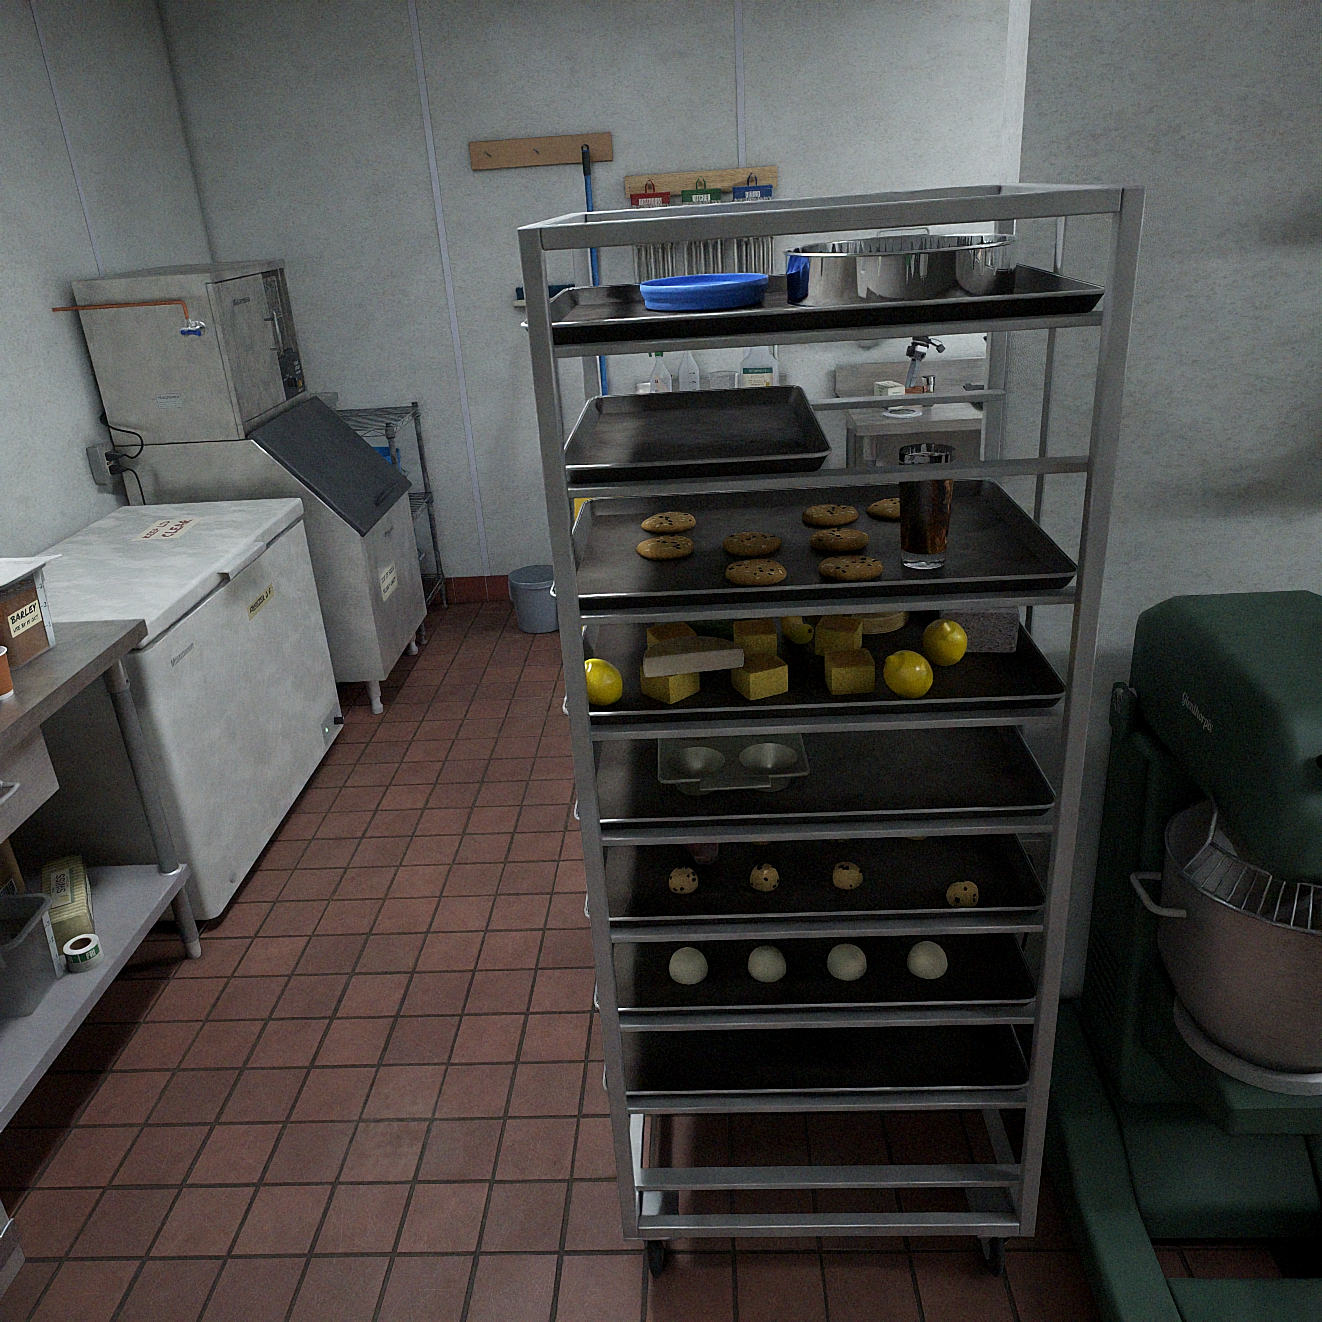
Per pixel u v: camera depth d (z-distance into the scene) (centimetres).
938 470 128.1
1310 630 155.0
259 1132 223.5
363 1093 231.4
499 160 428.1
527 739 375.4
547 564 496.6
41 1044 213.9
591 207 427.0
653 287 148.0
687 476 131.6
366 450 417.2
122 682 245.7
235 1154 218.7
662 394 171.8
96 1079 240.3
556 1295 186.8
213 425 356.9
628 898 164.8
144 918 249.9
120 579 284.6
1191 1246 187.7
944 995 165.0
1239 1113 153.9
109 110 375.9
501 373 463.0
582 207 435.6
